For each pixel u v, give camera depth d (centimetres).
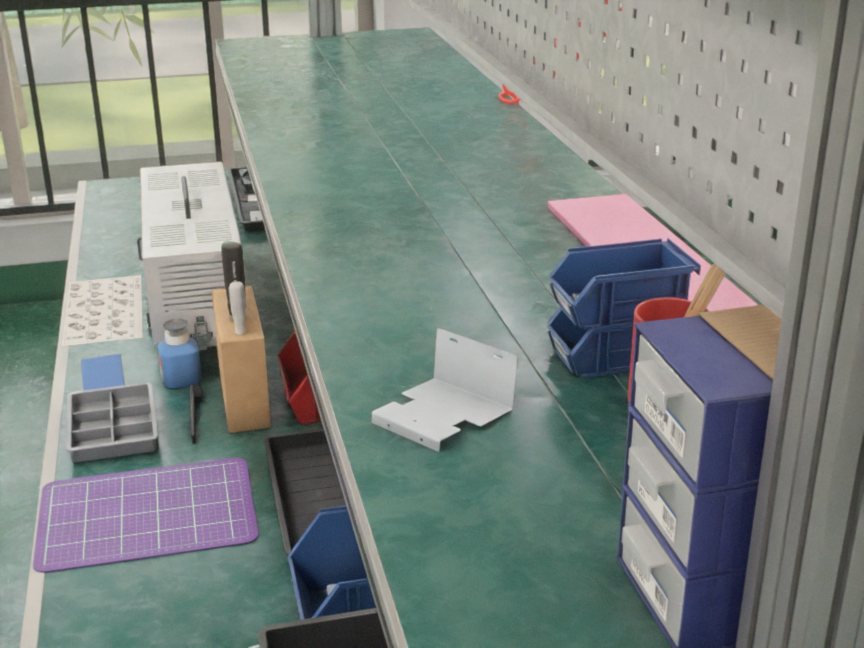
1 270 413.8
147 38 385.8
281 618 143.5
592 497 106.8
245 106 231.3
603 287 122.9
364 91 241.3
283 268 162.4
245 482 170.5
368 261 158.3
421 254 160.4
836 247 67.5
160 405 191.8
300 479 170.7
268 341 212.9
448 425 116.8
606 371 127.7
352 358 132.3
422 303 145.7
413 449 114.6
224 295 192.0
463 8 173.6
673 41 103.8
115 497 167.3
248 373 179.7
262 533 159.5
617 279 122.9
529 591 94.7
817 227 69.2
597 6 120.8
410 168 194.8
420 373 128.9
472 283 151.2
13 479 315.9
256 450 178.9
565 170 193.2
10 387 363.1
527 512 104.7
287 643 124.5
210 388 196.9
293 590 148.4
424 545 100.4
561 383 126.6
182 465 174.8
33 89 384.4
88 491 168.7
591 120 126.1
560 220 171.9
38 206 401.0
